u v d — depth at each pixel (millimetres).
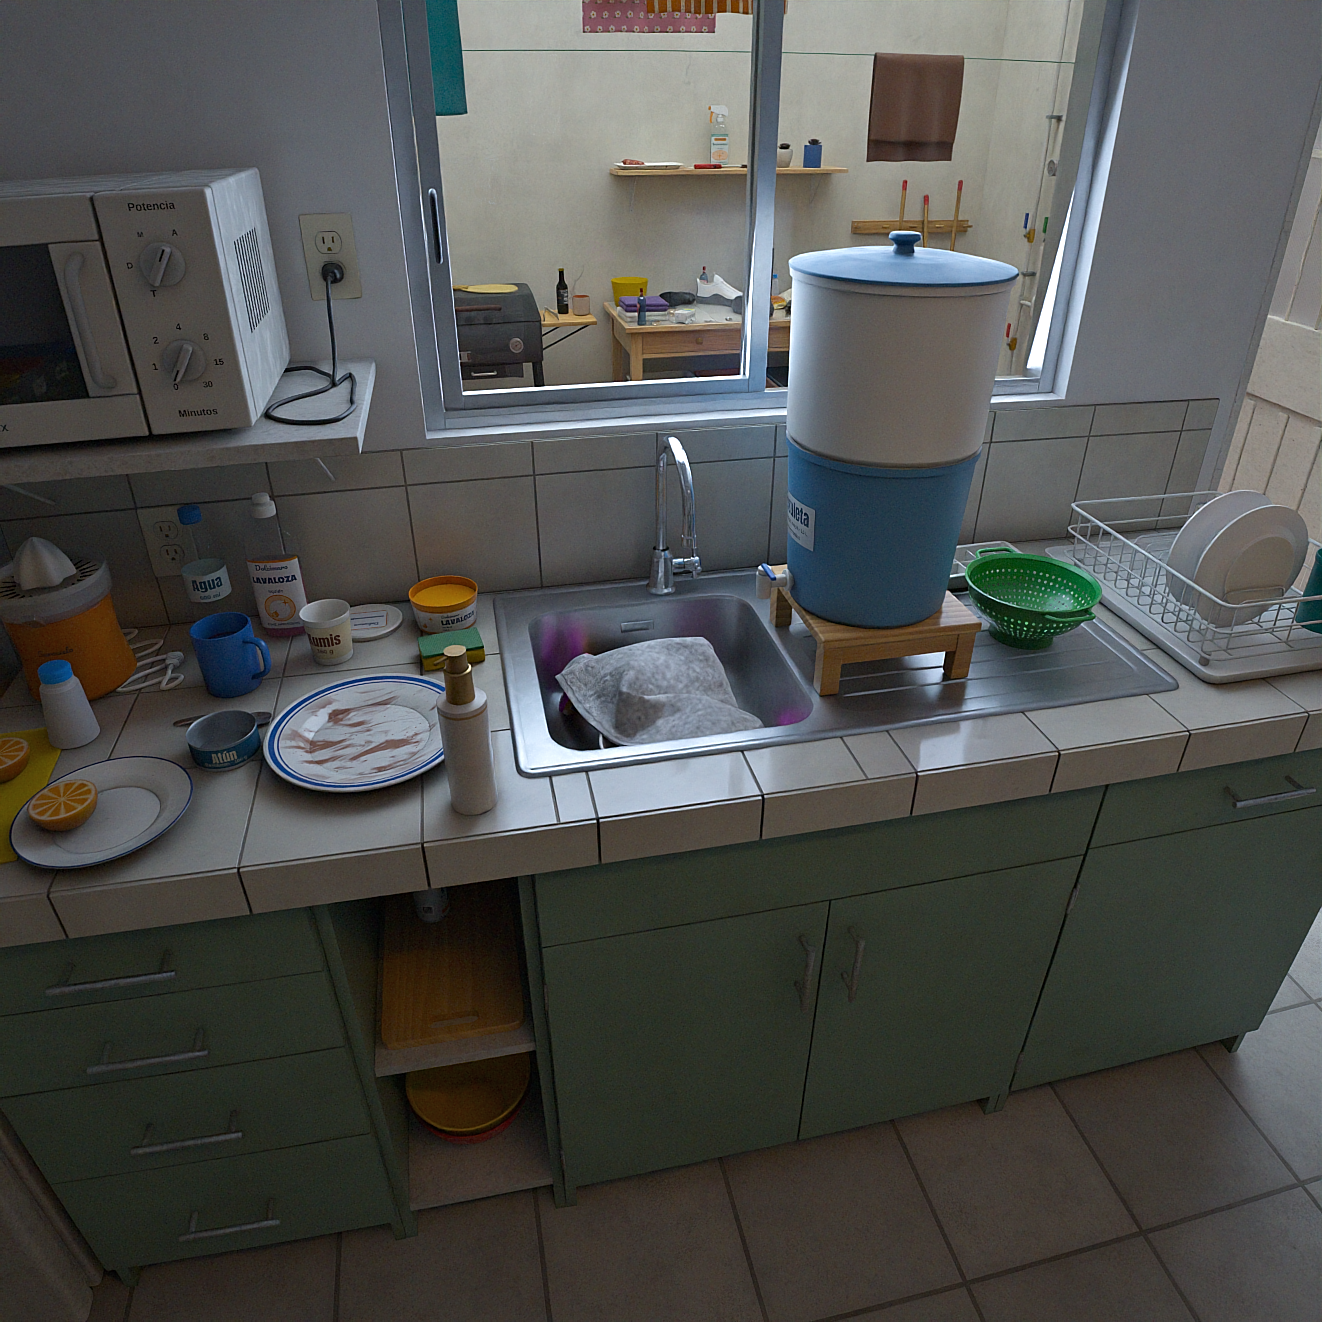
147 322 945
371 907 1488
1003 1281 1460
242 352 1000
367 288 1315
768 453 1563
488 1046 1352
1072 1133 1680
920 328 1053
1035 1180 1605
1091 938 1475
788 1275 1476
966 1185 1601
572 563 1586
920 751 1200
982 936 1408
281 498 1426
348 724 1241
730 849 1202
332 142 1215
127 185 947
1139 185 1475
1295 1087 1746
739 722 1339
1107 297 1561
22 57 1092
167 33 1115
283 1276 1466
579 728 1494
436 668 1369
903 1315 1420
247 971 1134
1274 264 1591
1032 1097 1746
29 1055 1128
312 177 1231
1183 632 1410
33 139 1138
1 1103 1159
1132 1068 1795
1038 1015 1552
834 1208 1570
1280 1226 1518
